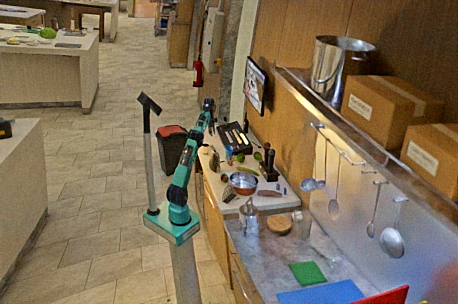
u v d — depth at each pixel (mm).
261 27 3088
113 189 2884
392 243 1702
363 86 1455
